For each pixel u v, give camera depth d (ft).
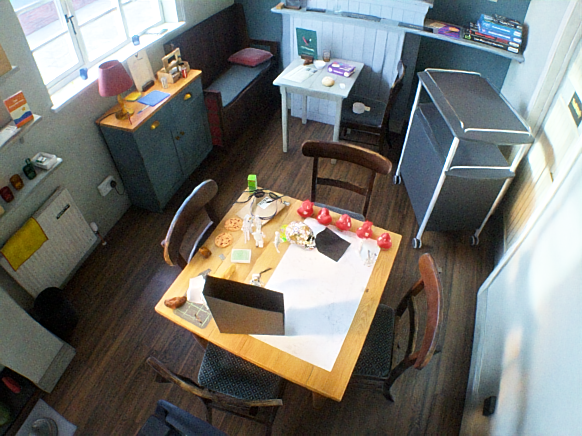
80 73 6.731
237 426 5.880
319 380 4.163
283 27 10.498
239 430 5.831
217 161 10.780
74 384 6.197
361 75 10.345
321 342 4.499
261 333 4.516
